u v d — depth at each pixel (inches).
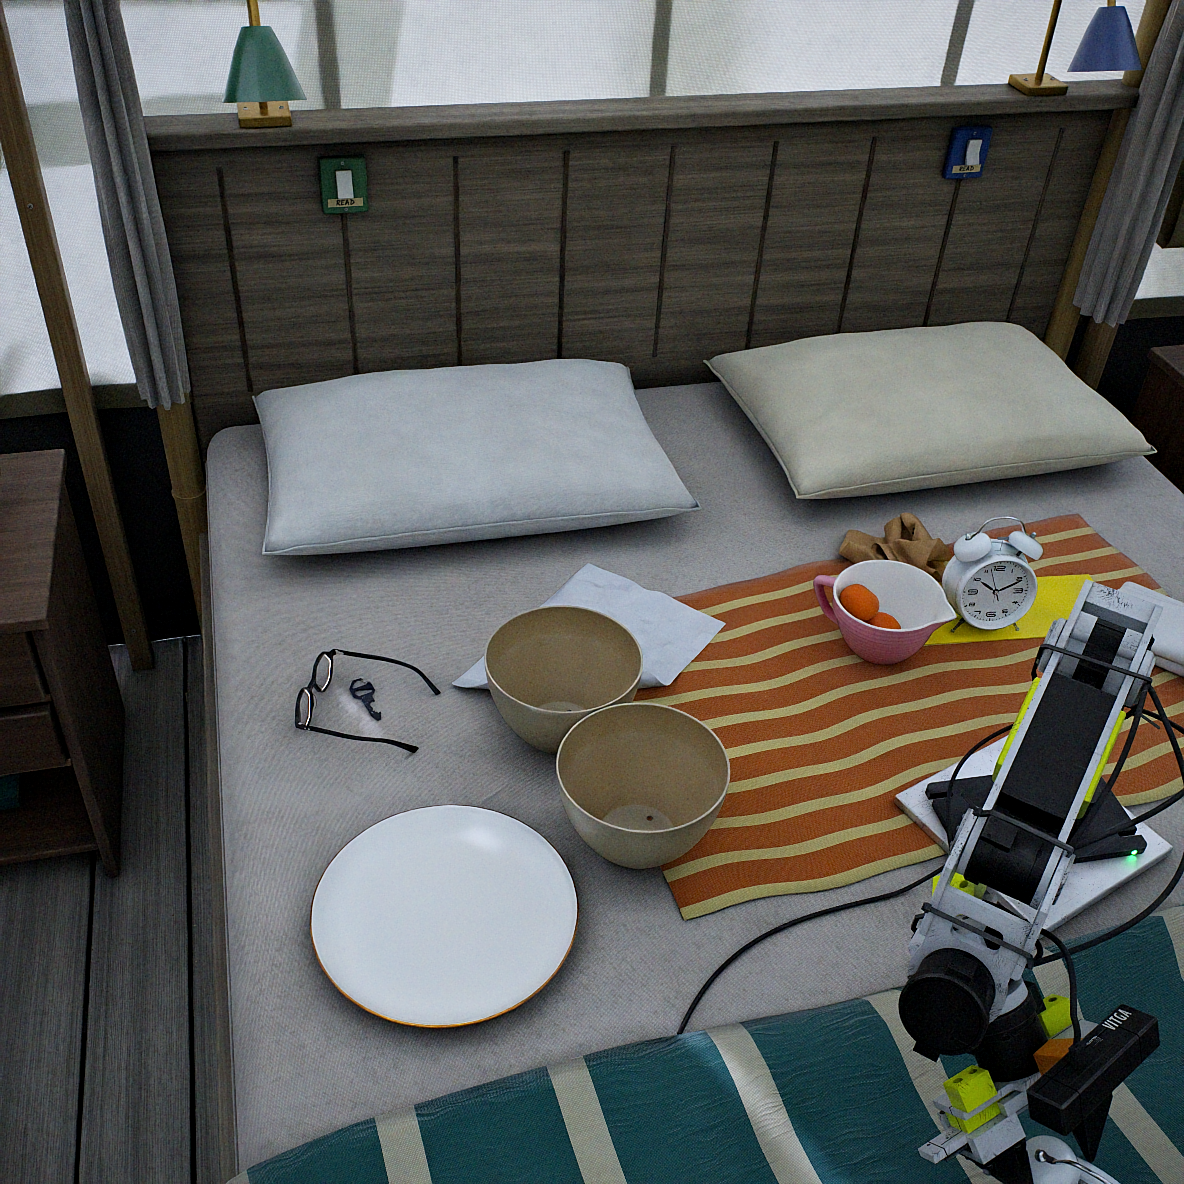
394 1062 45.85
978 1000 34.60
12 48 66.18
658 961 49.71
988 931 37.62
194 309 74.08
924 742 59.62
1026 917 51.42
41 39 66.99
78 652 73.90
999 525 73.75
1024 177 82.67
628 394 75.33
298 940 49.64
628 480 68.72
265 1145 43.40
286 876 51.98
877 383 75.56
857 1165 43.50
